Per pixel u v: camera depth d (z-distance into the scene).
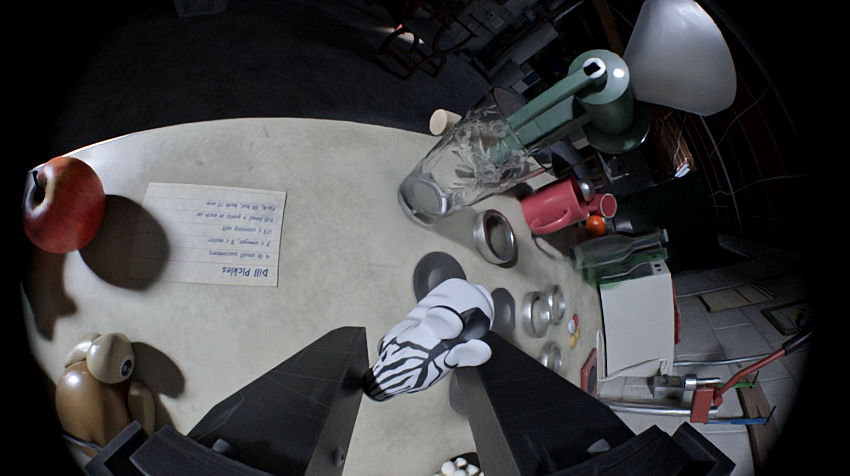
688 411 0.177
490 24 1.902
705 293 0.582
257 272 0.126
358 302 0.164
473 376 0.065
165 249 0.087
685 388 0.197
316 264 0.152
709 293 0.531
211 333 0.098
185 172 0.099
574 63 0.136
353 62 1.311
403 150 0.223
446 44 1.366
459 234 0.241
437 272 0.210
